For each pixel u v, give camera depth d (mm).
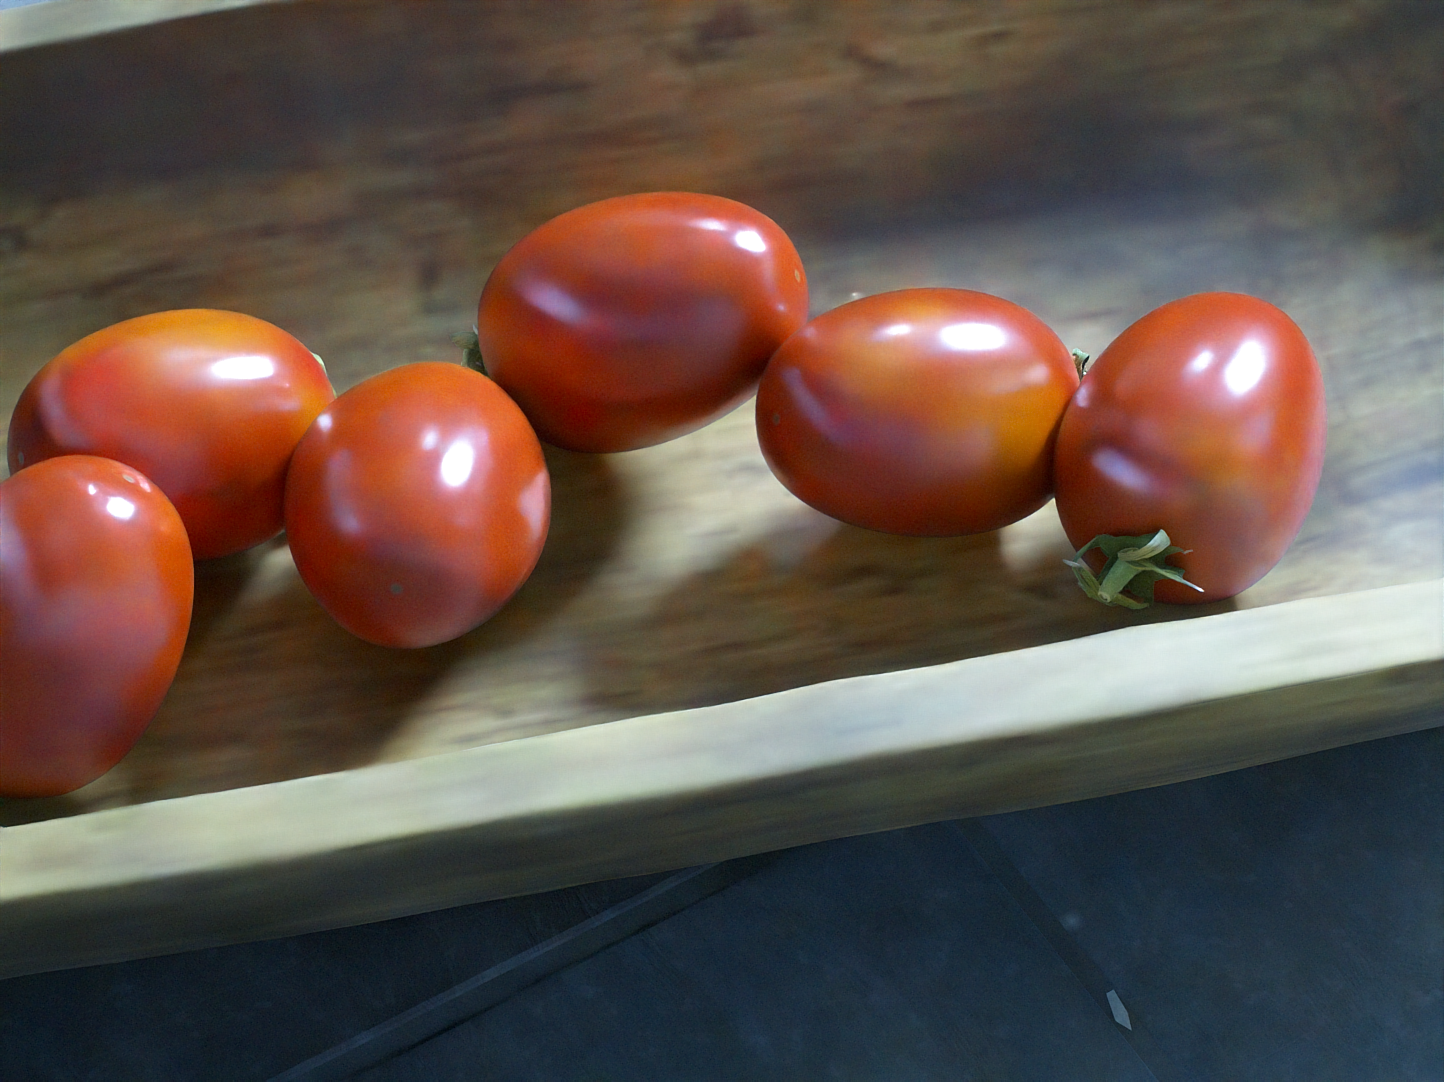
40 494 492
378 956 535
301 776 528
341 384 597
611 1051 517
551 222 559
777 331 545
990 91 606
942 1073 509
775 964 528
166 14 577
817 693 444
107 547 489
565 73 595
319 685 552
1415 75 607
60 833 434
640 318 539
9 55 574
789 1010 521
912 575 562
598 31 592
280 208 597
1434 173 603
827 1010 520
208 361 533
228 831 433
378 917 470
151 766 538
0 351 596
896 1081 509
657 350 541
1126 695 439
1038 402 534
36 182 588
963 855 542
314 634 561
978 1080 508
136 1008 529
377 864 434
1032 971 523
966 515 536
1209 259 608
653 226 543
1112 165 611
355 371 598
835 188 608
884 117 605
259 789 438
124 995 531
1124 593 554
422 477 509
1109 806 548
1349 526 555
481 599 516
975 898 535
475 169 599
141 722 510
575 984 528
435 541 506
